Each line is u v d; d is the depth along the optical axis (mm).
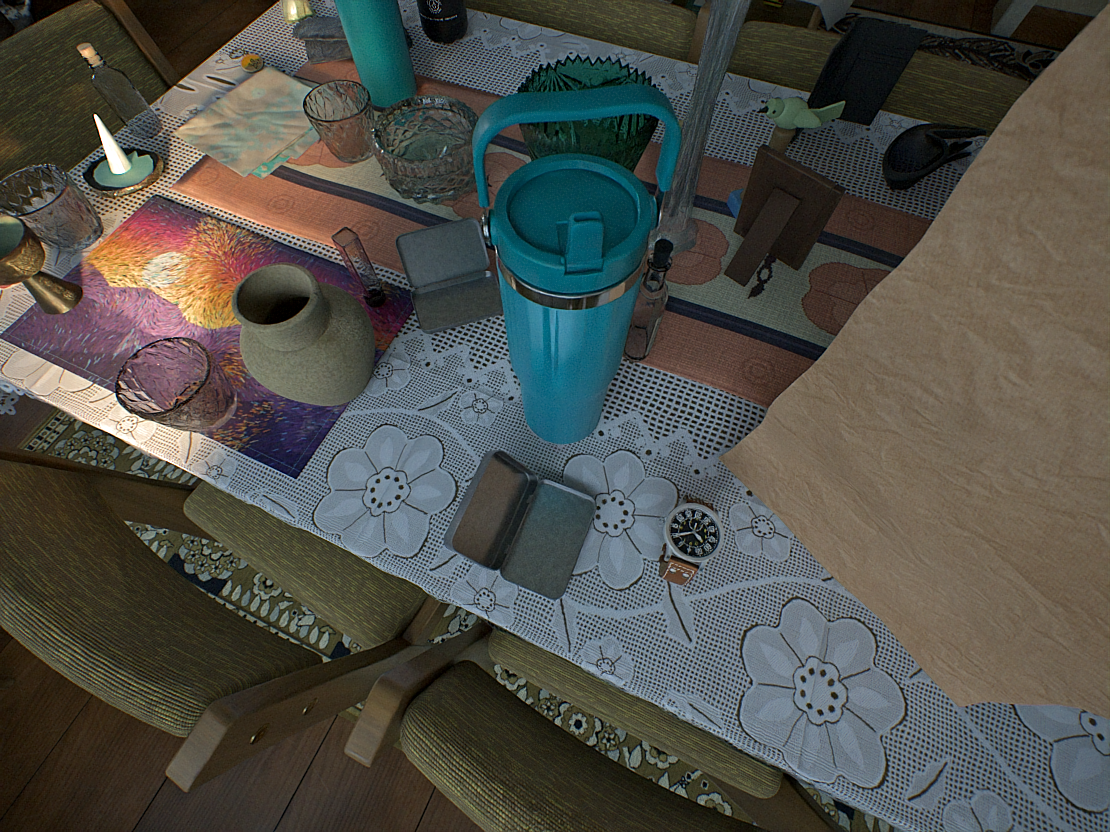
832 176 610
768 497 424
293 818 949
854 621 395
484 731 377
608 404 479
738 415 473
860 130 646
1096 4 1852
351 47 611
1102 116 141
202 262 557
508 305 295
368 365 437
